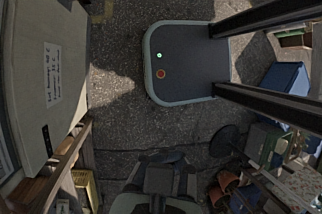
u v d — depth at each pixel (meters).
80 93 0.641
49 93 0.354
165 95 0.706
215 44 0.723
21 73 0.235
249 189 1.120
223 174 1.076
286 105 0.307
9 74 0.204
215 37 0.693
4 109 0.202
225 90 0.631
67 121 0.471
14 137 0.214
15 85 0.216
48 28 0.334
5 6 0.190
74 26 0.532
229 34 0.591
